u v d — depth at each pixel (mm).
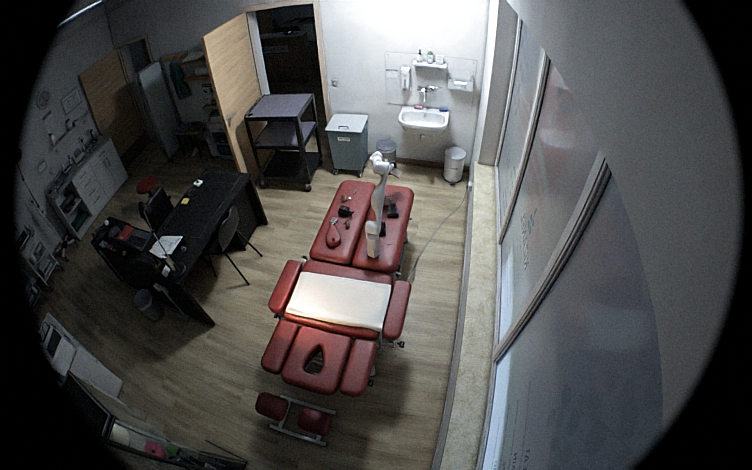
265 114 3480
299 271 2538
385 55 3489
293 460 1951
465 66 3359
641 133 372
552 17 816
